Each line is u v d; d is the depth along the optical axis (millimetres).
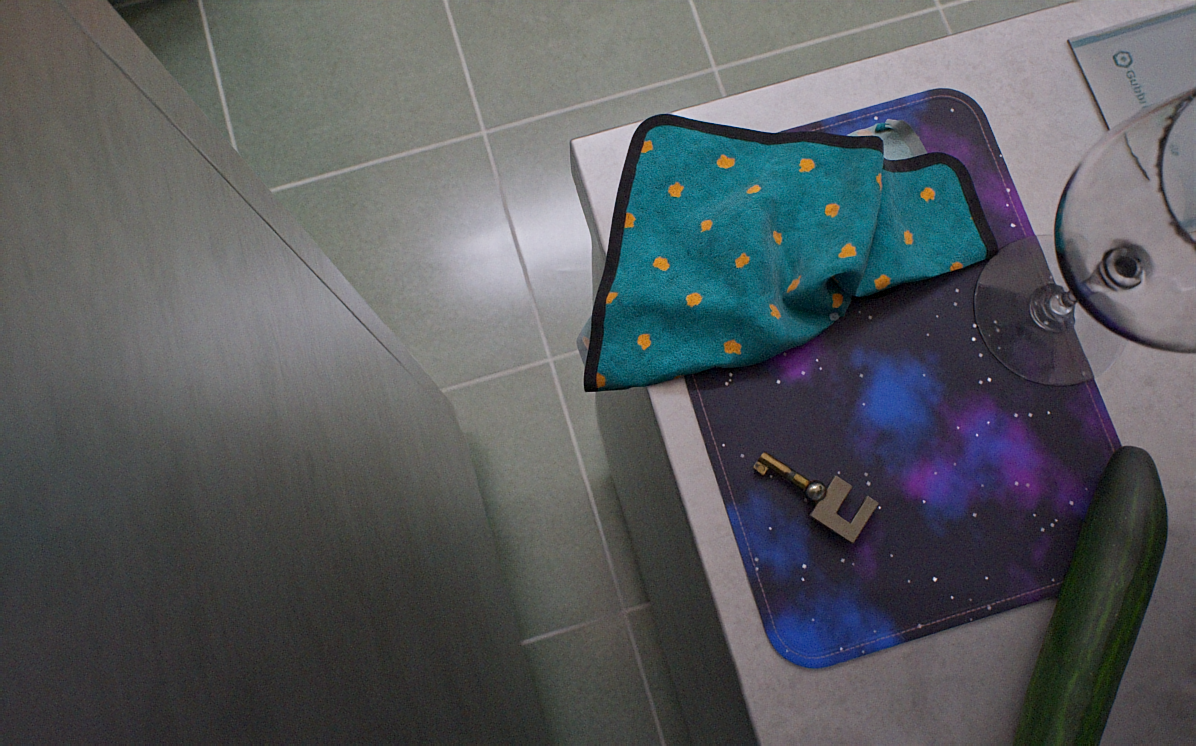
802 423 501
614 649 1350
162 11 1554
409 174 1496
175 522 296
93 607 235
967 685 477
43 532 223
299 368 504
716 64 1533
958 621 480
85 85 325
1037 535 489
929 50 548
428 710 575
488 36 1544
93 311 282
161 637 265
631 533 1184
